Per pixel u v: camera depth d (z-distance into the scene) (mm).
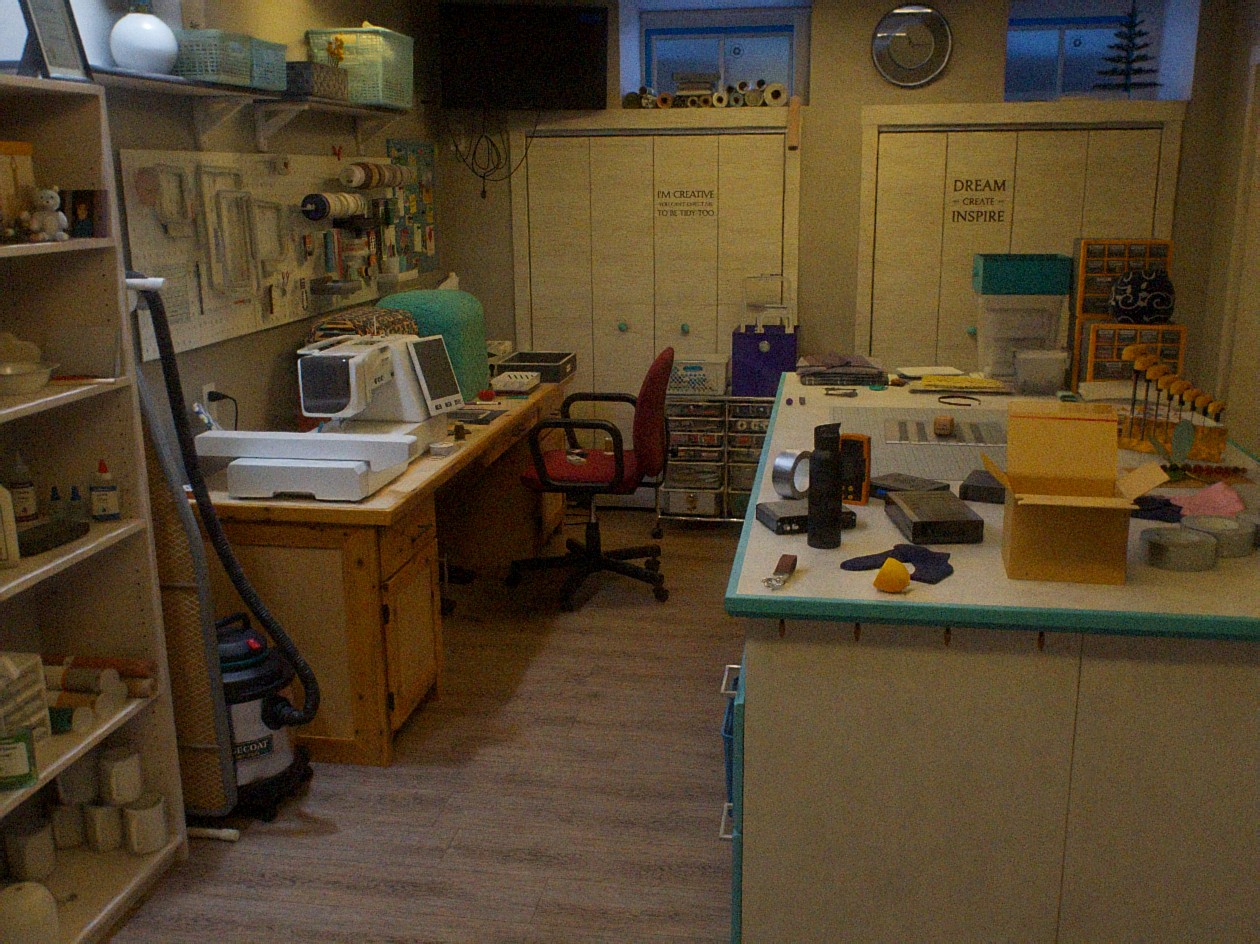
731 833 3023
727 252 5554
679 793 3221
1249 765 2061
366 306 4815
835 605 2076
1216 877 2119
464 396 4622
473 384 4715
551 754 3444
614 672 4008
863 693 2139
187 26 3164
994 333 4118
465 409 4460
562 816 3110
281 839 3013
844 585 2156
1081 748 2100
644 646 4226
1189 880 2128
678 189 5520
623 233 5607
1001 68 5174
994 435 3351
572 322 5746
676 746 3486
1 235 2315
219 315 3613
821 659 2136
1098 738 2091
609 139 5514
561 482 4467
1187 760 2076
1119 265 3871
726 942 2595
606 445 4790
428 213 5479
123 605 2779
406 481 3465
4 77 2206
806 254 5489
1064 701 2085
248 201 3755
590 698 3810
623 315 5700
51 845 2733
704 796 3204
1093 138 5195
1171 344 3735
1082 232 5294
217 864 2906
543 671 4021
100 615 2795
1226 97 5066
